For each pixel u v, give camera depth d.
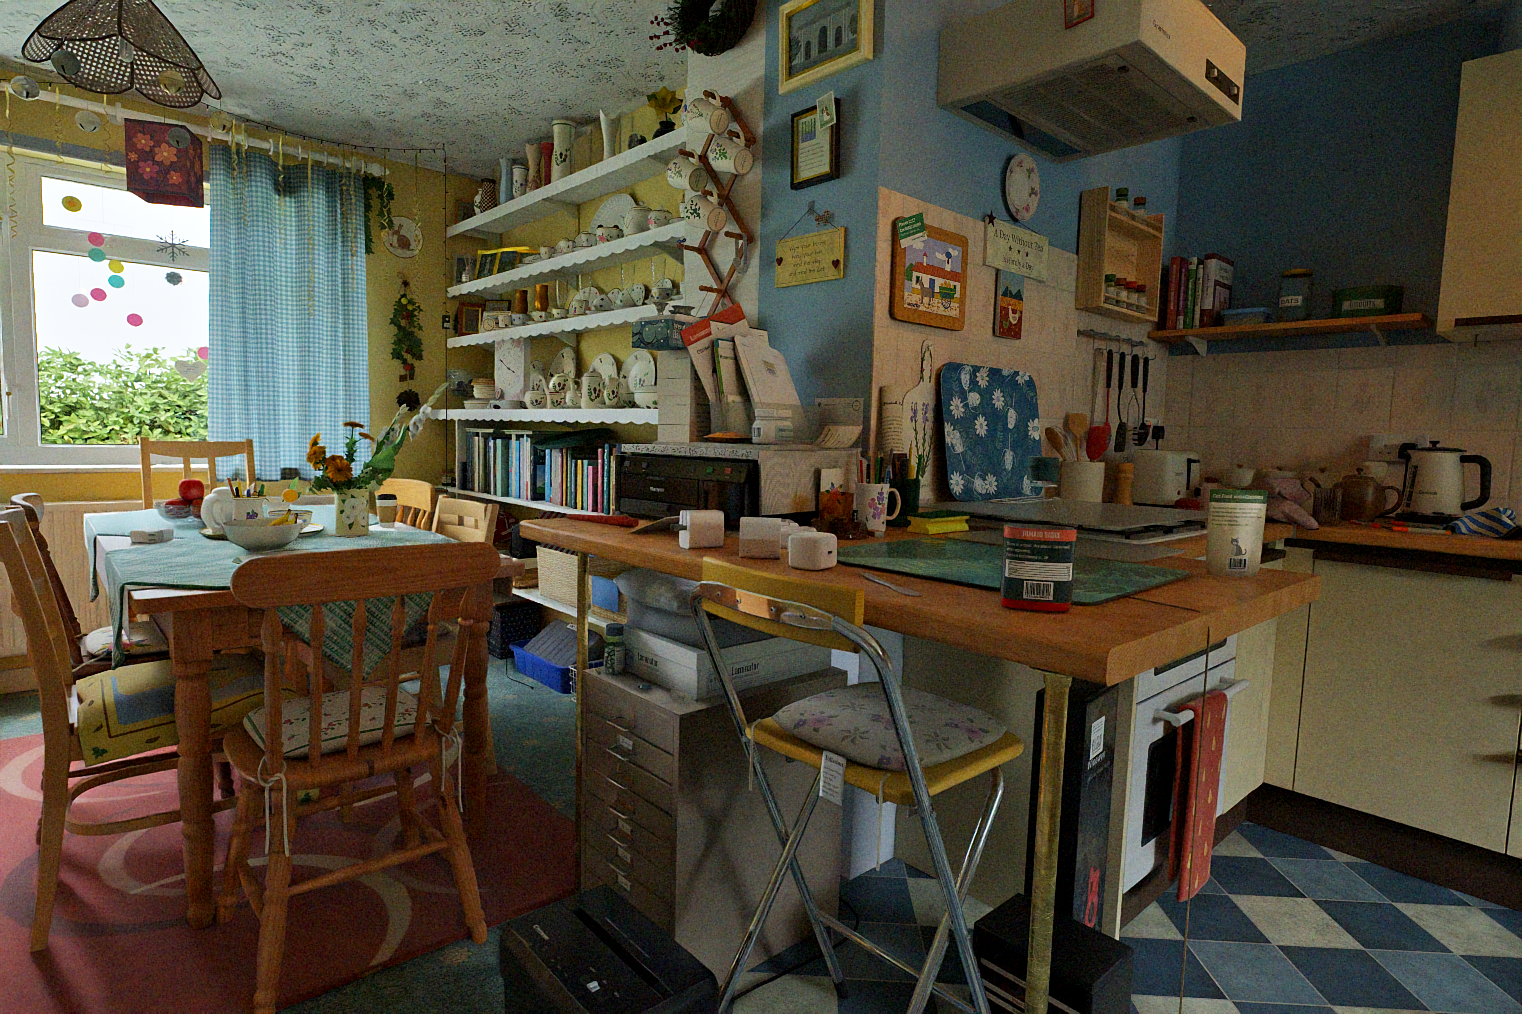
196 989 1.577
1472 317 2.164
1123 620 0.965
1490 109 2.139
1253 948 1.816
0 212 3.189
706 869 1.591
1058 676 0.877
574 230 3.691
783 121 2.122
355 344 3.864
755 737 1.320
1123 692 1.691
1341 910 1.974
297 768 1.561
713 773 1.581
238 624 1.750
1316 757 2.247
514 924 1.232
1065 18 1.759
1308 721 2.258
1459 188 2.192
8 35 2.787
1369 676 2.150
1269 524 2.210
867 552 1.417
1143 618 0.979
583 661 1.820
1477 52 2.383
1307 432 2.733
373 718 1.722
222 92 3.235
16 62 3.002
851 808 2.038
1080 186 2.528
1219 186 2.910
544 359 3.949
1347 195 2.631
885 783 1.133
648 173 3.161
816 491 1.783
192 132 3.242
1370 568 2.140
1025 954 1.355
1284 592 1.222
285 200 3.683
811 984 1.657
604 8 2.506
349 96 3.242
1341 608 2.191
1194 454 2.640
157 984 1.587
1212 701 1.810
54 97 3.090
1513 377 2.348
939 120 2.031
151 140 3.134
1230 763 2.136
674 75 2.968
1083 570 1.288
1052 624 0.934
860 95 1.928
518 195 3.707
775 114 2.143
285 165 3.680
